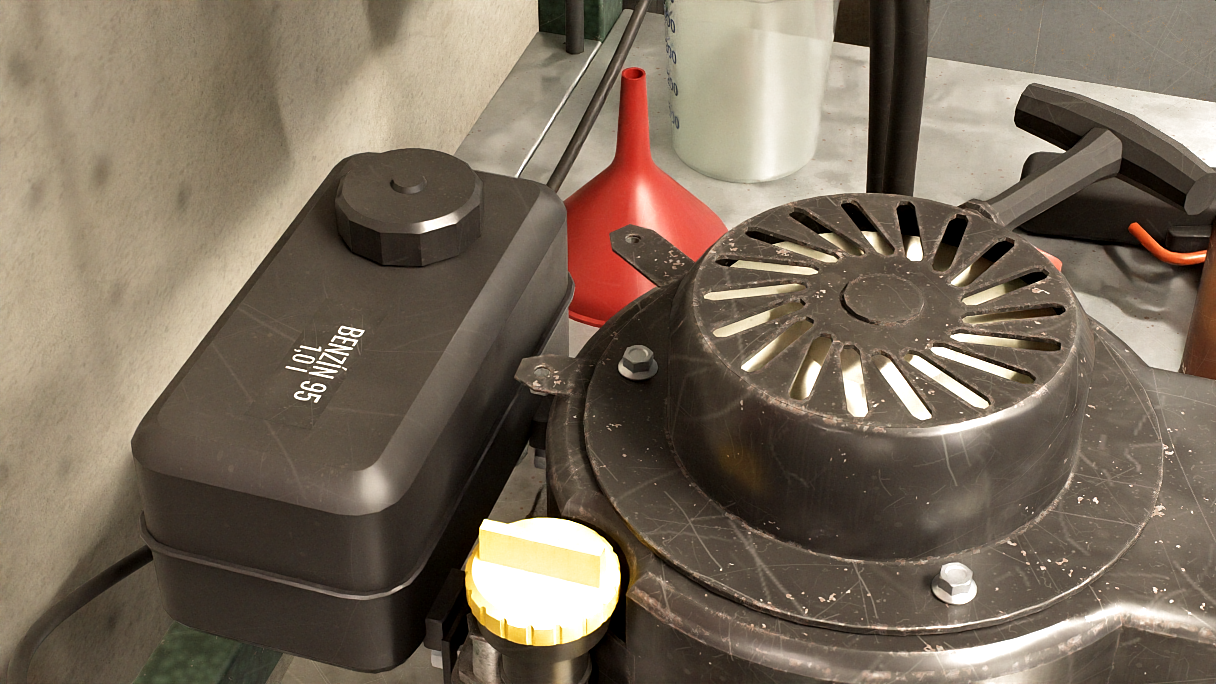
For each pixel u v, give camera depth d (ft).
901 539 1.733
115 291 3.909
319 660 2.063
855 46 3.776
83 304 3.799
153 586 4.328
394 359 2.043
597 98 2.955
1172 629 1.722
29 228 3.561
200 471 1.944
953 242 1.973
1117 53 6.497
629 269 3.100
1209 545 1.779
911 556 1.747
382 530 1.931
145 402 4.123
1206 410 1.920
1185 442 1.885
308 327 2.083
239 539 1.979
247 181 4.387
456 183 2.192
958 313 1.799
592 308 3.115
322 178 4.783
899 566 1.746
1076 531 1.779
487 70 5.789
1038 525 1.785
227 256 4.363
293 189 4.632
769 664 1.695
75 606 2.146
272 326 2.085
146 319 4.057
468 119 5.712
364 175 2.204
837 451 1.687
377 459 1.926
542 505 2.223
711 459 1.784
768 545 1.766
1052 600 1.716
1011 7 6.375
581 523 1.837
